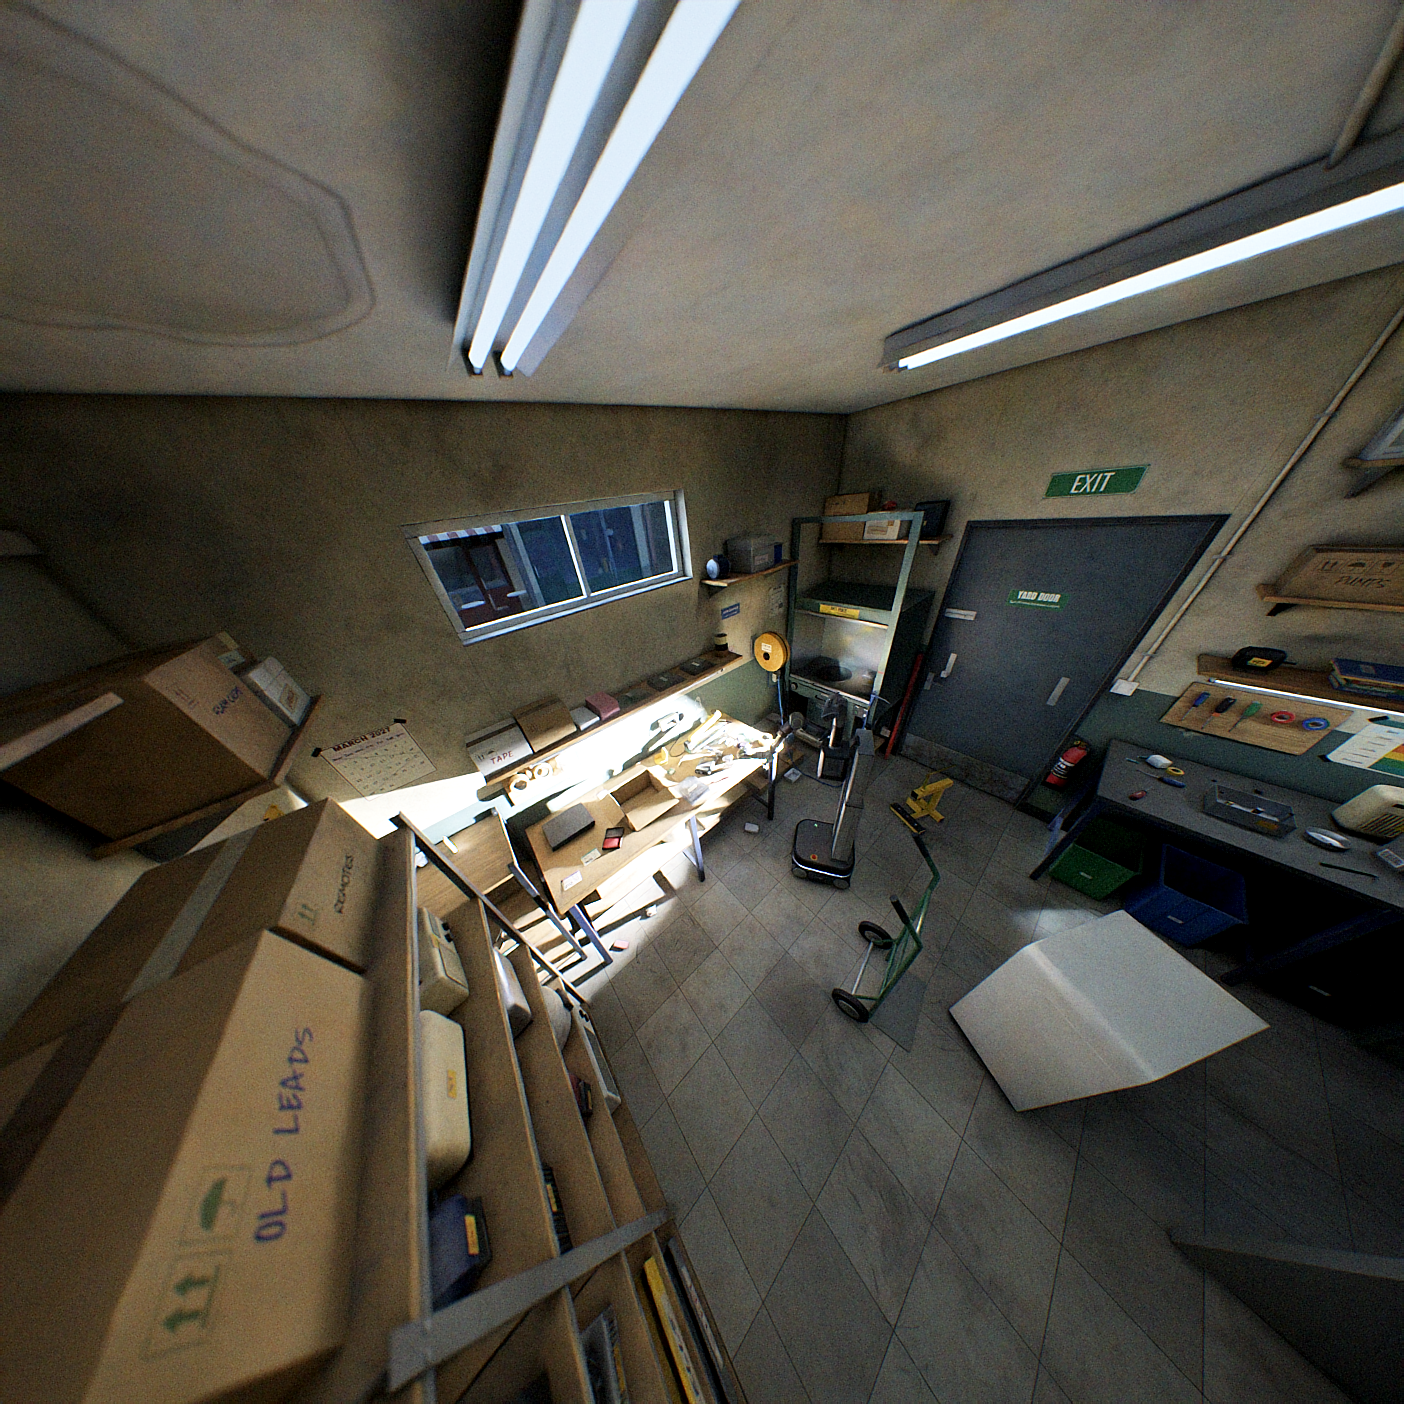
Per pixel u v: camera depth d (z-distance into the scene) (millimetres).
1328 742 1493
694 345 1005
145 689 607
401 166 403
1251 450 1353
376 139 372
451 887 1483
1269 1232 1135
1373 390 1142
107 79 292
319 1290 318
